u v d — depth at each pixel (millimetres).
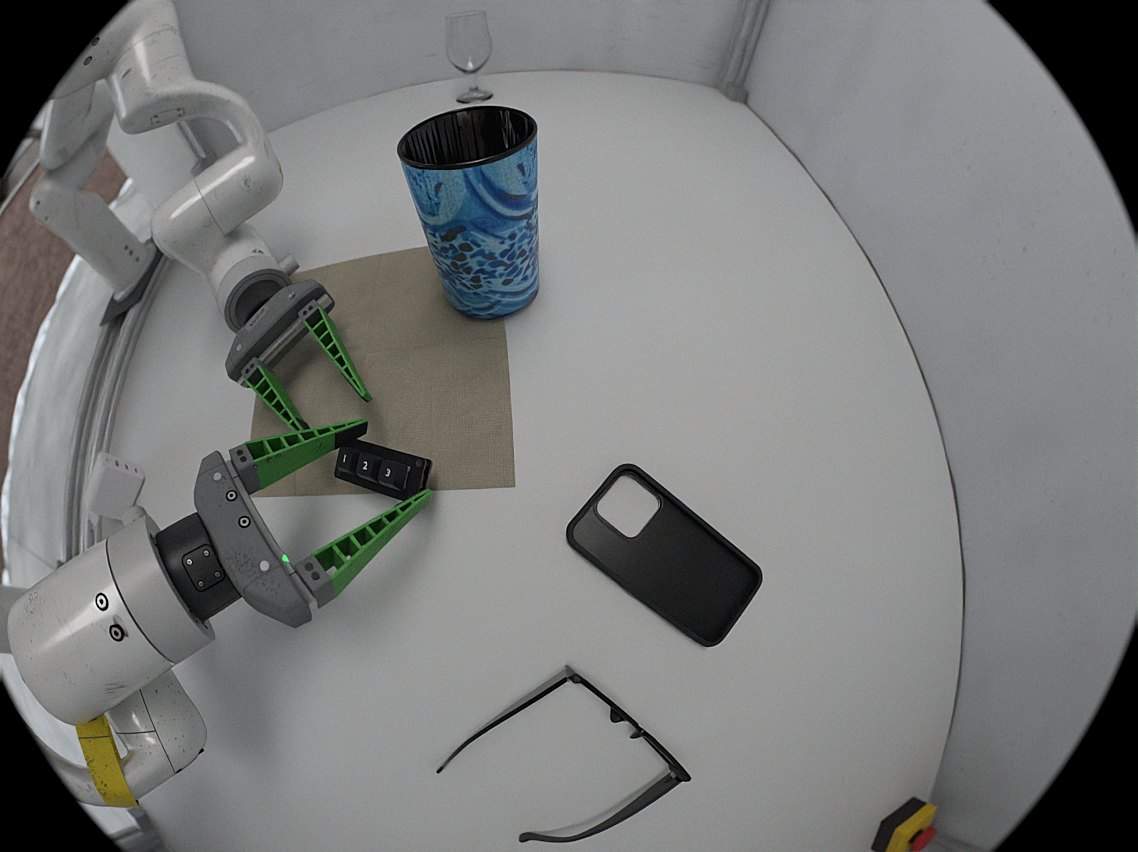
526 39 465
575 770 213
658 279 350
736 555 267
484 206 201
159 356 317
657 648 247
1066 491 115
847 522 278
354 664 233
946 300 273
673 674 240
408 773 203
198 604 110
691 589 259
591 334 327
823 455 298
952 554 263
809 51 304
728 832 180
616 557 266
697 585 260
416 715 223
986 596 210
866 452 300
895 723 204
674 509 278
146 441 279
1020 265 147
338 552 169
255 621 235
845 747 203
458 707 228
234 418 293
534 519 277
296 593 138
